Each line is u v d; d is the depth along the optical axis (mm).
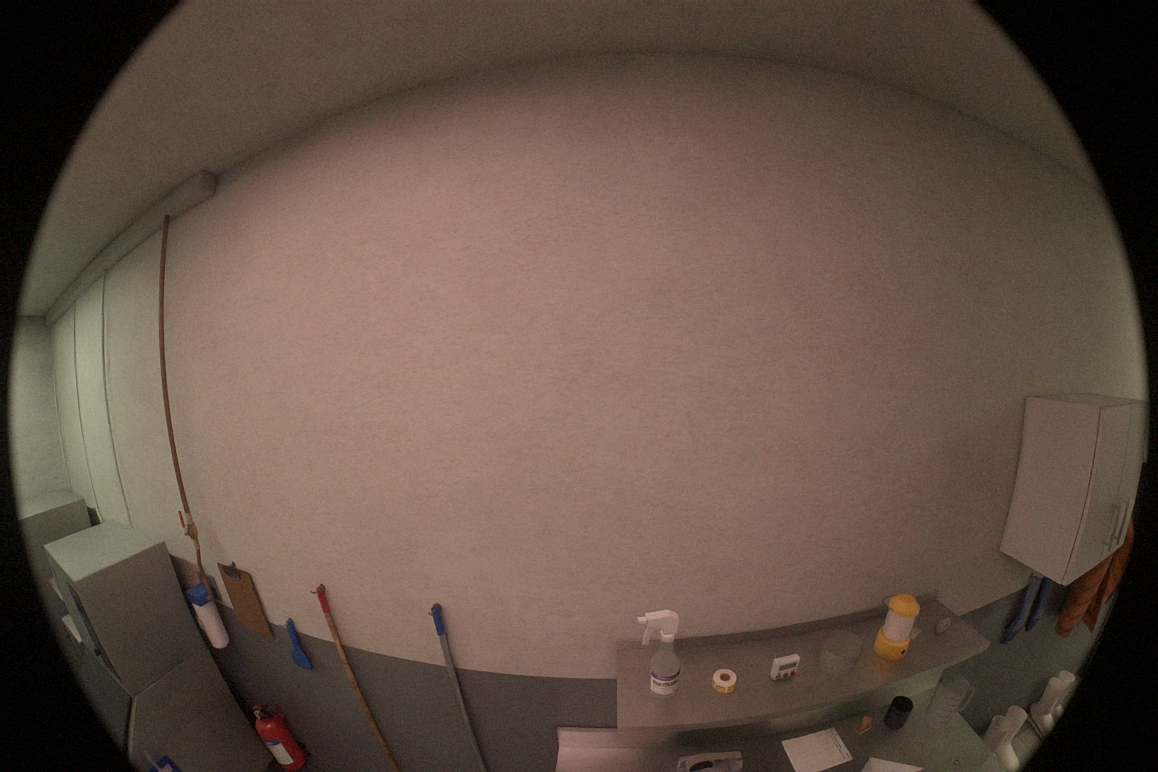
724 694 686
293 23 407
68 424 1142
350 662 1008
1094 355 612
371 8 446
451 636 940
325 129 774
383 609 951
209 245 854
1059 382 659
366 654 991
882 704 840
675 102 700
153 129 471
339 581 955
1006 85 387
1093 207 510
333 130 773
